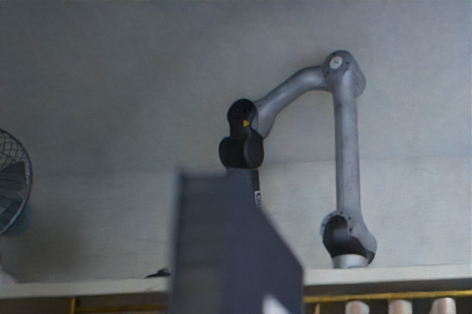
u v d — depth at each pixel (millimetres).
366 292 757
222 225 264
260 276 309
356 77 991
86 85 1117
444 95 1141
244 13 1007
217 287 255
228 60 1078
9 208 1047
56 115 1171
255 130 1043
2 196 949
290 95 1040
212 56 1071
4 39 1042
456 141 1230
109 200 1273
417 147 1242
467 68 1095
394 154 1257
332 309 845
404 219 1218
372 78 1110
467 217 1211
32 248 1249
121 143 1228
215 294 254
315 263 1201
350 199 918
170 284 253
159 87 1122
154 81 1111
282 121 1187
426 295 712
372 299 716
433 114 1176
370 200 1236
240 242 277
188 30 1031
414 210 1223
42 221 1267
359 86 1015
